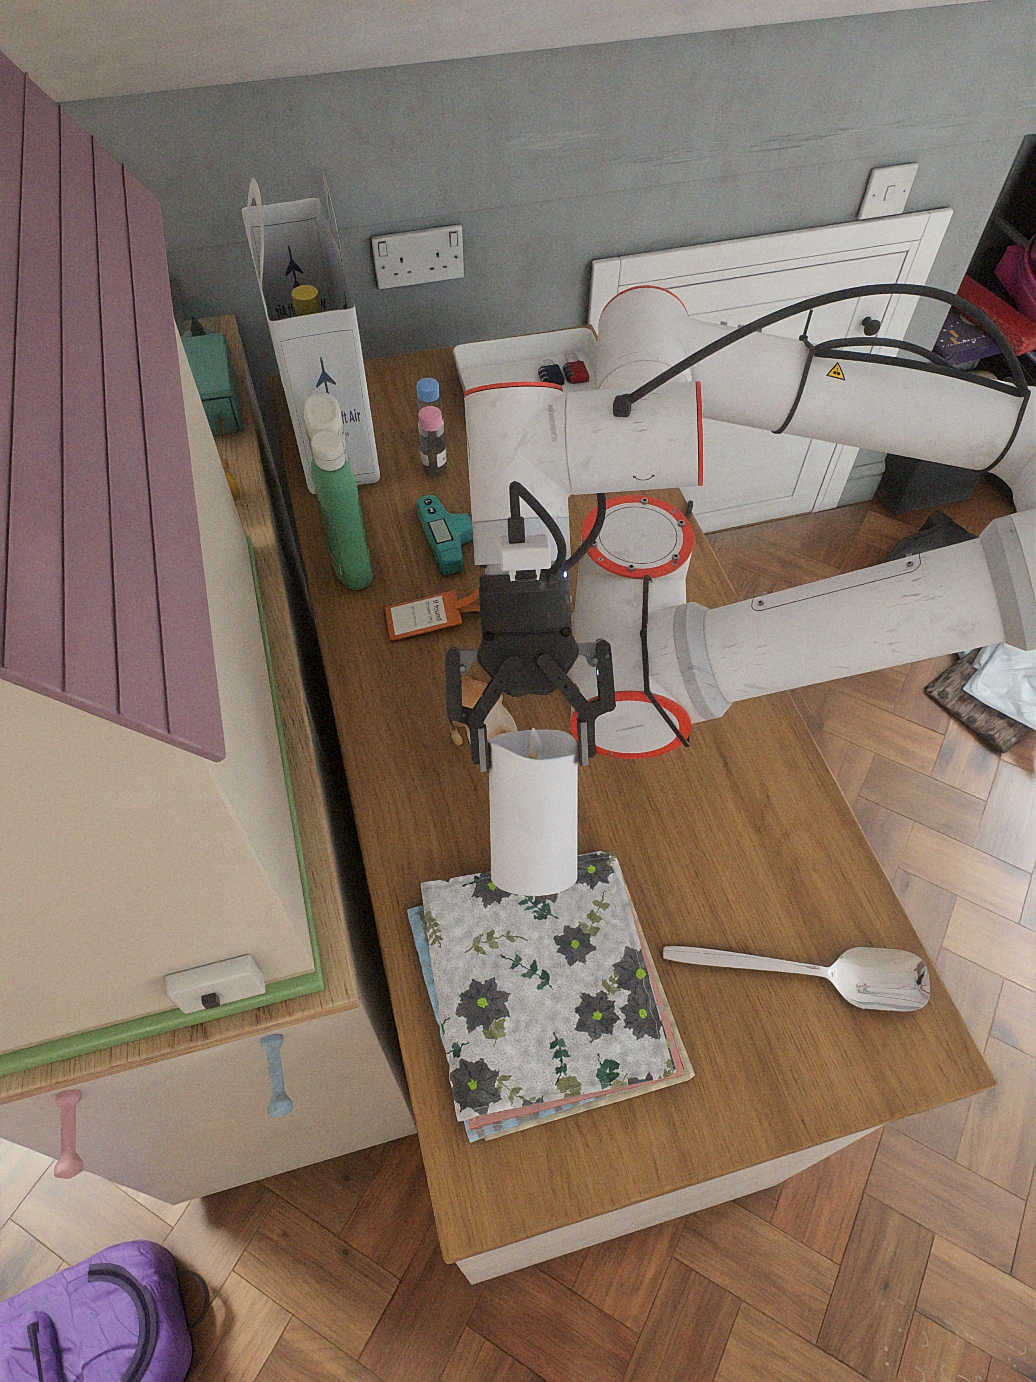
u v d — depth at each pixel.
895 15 1.421
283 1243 1.429
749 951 0.937
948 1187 1.482
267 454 1.564
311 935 0.877
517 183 1.471
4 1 0.926
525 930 0.916
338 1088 1.127
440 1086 0.861
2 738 0.478
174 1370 1.265
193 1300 1.386
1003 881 1.777
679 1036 0.881
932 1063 0.878
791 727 1.088
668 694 0.866
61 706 0.471
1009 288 2.235
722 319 1.774
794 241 1.679
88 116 1.242
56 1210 1.450
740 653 0.844
